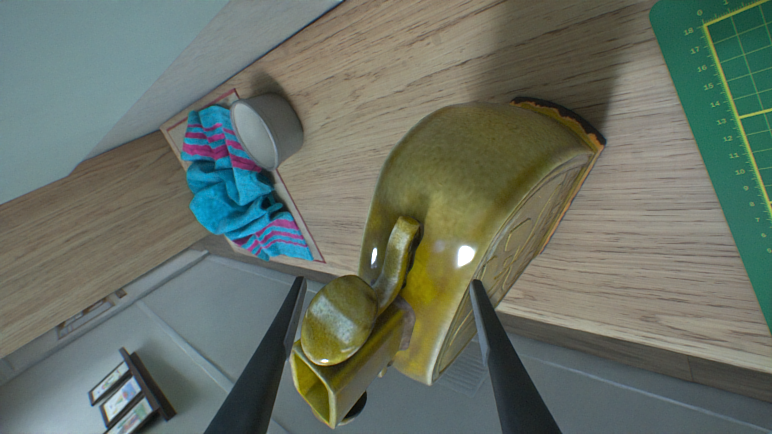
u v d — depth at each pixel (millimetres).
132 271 1029
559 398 1503
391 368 1999
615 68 246
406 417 1703
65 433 2709
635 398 1393
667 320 308
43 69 120
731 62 208
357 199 515
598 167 284
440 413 1653
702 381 1330
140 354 3334
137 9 106
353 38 380
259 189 638
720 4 200
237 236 712
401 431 1652
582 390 1495
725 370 1257
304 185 593
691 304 289
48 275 930
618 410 1380
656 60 231
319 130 495
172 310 3936
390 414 1751
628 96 249
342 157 491
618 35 237
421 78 349
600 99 261
